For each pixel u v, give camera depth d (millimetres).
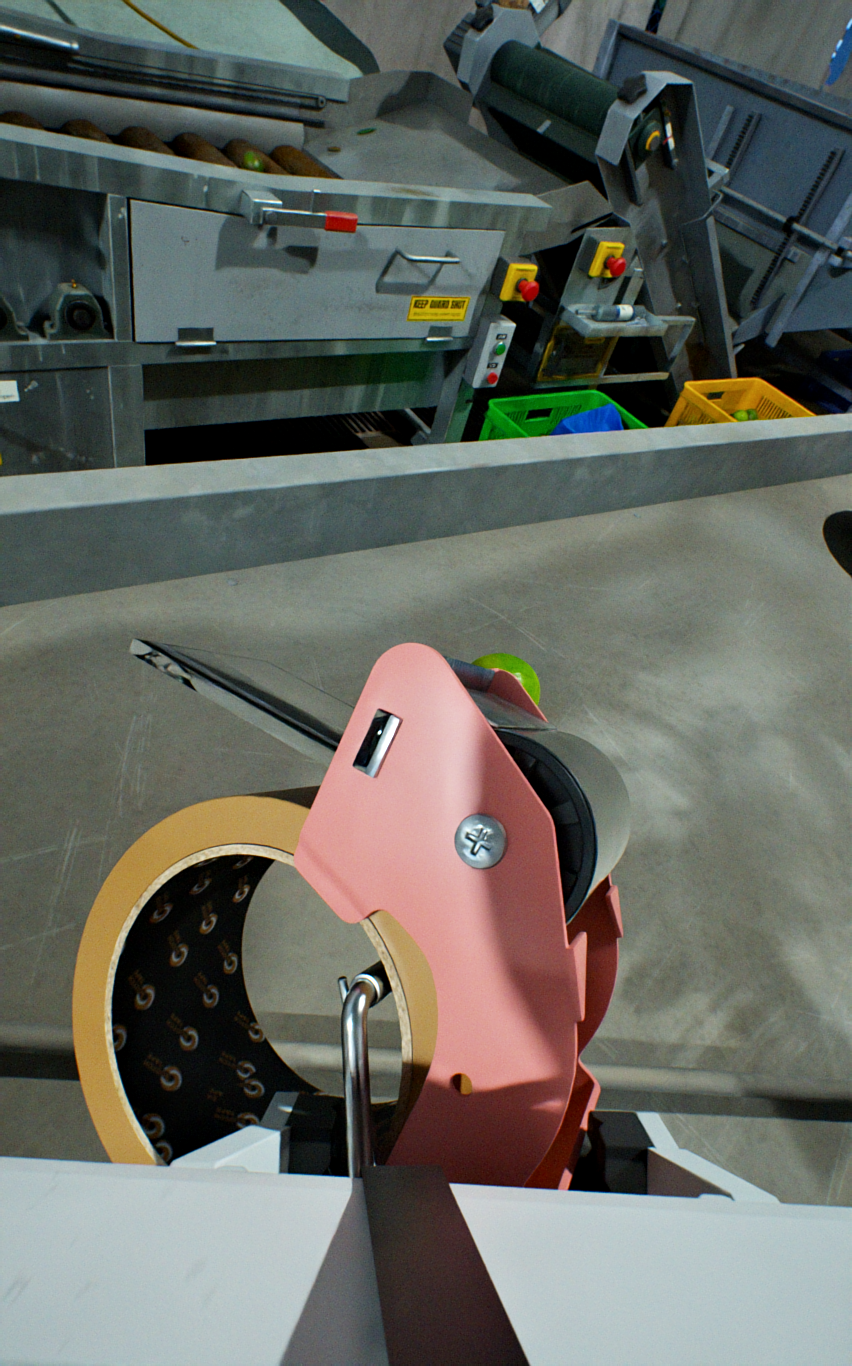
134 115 1649
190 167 1087
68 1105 286
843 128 2108
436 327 1511
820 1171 343
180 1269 89
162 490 450
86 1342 78
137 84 1628
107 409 1253
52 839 356
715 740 531
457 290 1476
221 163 1627
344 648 497
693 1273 93
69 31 1497
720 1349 81
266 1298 85
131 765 395
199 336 1243
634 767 491
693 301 2082
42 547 430
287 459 510
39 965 317
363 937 363
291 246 1224
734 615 651
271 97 1790
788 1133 351
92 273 1139
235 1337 80
